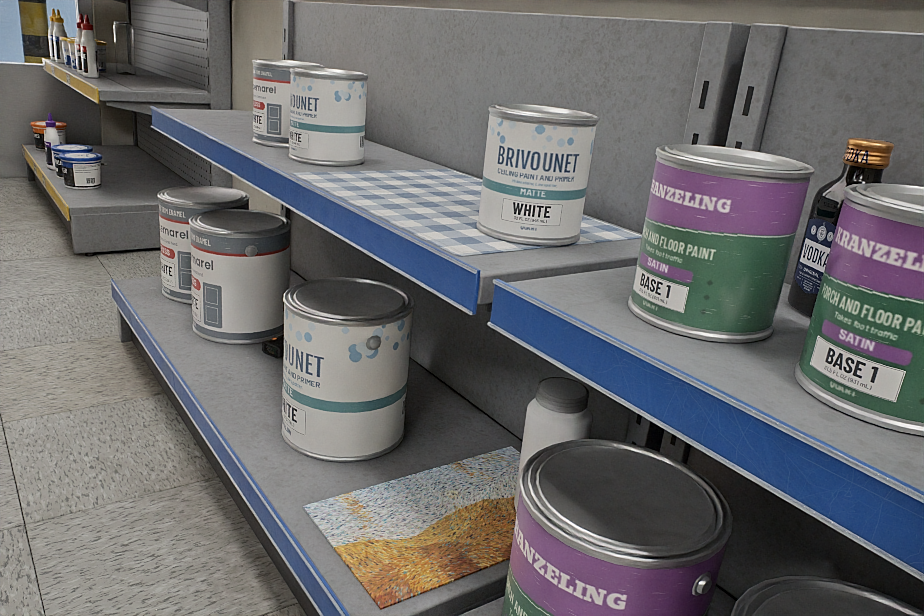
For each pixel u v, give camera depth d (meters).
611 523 0.562
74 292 1.803
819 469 0.391
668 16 0.879
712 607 0.766
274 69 1.101
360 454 0.960
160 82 2.267
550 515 0.559
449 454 0.999
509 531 0.850
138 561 0.953
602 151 0.857
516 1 1.095
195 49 2.194
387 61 1.223
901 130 0.592
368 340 0.905
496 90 1.001
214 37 2.055
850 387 0.430
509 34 0.965
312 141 1.020
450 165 1.111
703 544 0.542
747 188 0.488
